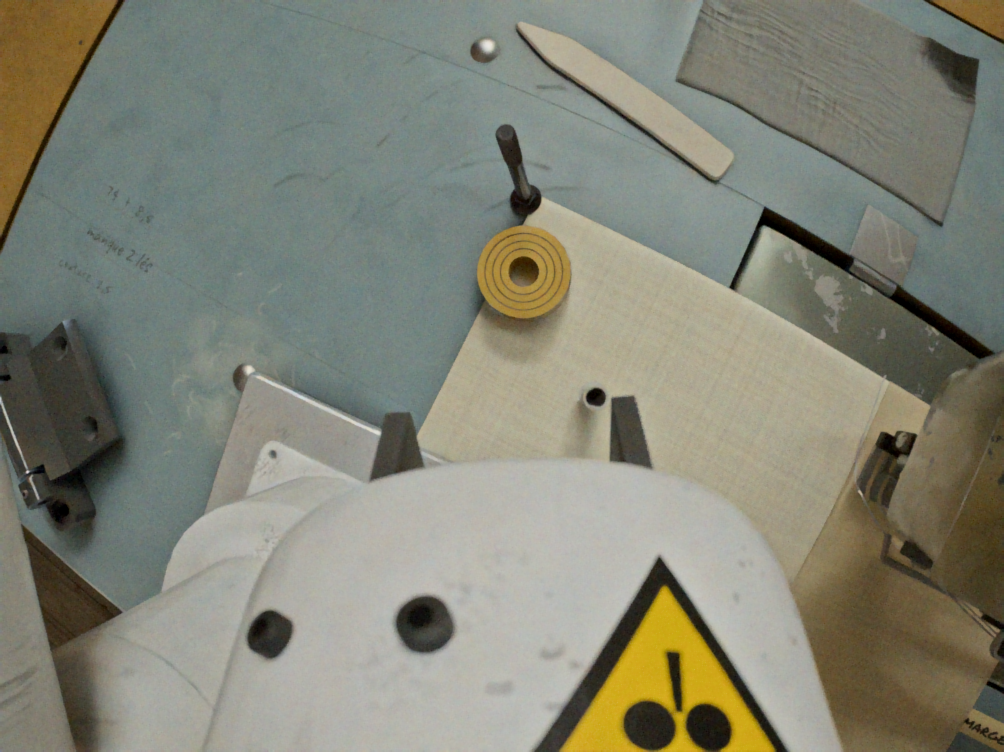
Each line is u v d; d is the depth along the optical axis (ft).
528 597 0.165
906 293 0.977
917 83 0.967
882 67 0.976
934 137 0.963
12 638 0.264
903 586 0.952
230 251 1.090
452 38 1.059
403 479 0.222
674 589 0.170
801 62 0.993
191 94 1.111
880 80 0.976
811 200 0.991
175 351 1.097
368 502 0.214
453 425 1.039
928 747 0.932
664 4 1.023
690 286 1.006
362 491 0.225
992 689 0.925
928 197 0.964
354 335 1.062
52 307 1.135
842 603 0.962
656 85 1.021
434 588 0.171
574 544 0.181
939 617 0.940
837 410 0.976
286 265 1.077
